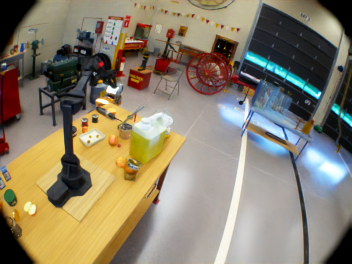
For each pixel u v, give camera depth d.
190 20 7.239
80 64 3.874
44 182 0.721
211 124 3.771
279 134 4.544
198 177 2.383
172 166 2.426
